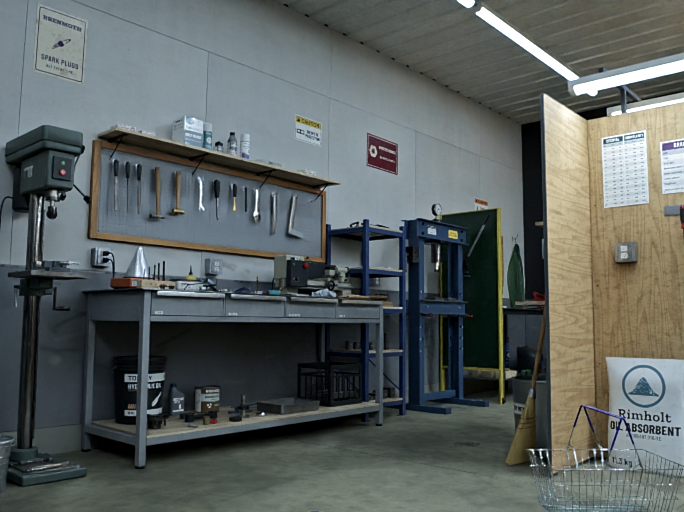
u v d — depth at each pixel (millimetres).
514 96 6945
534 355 6605
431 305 5502
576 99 7007
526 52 5841
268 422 3779
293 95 4988
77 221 3632
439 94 6563
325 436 4116
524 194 7828
